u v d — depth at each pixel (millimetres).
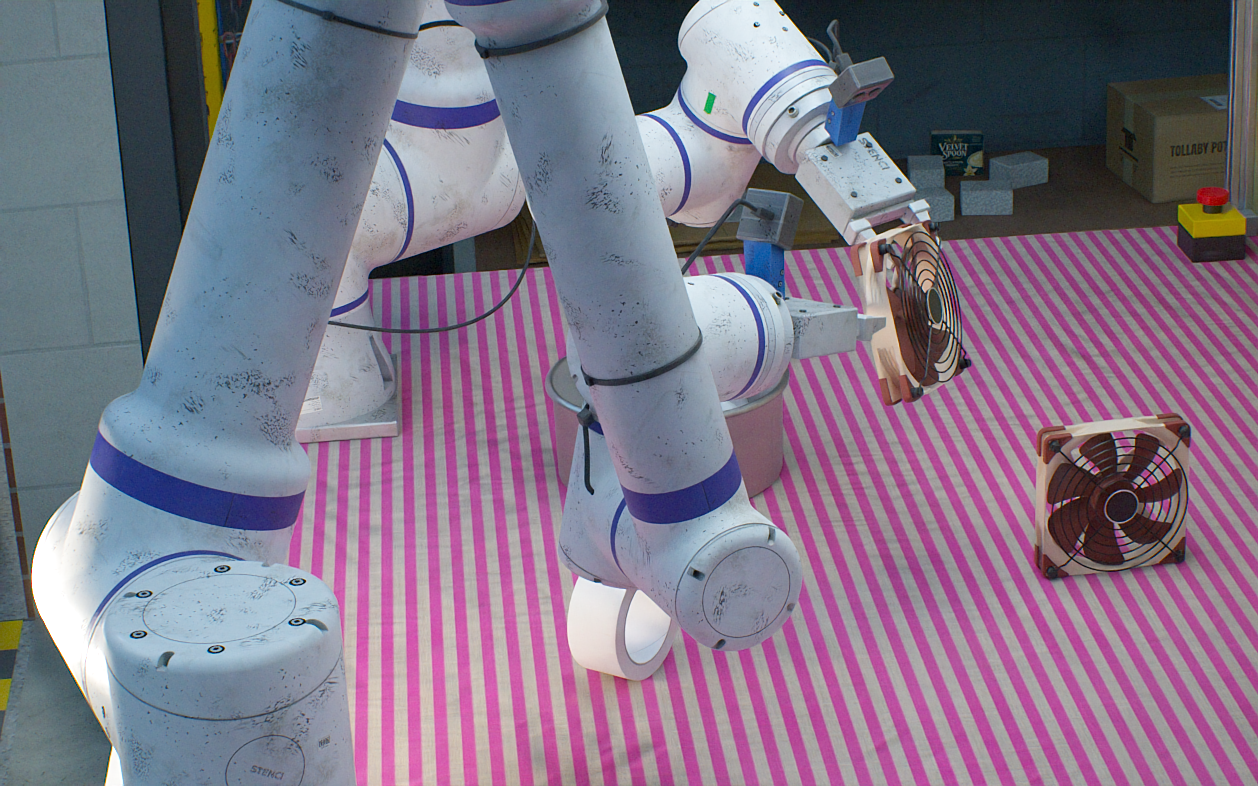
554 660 2260
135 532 1806
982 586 2355
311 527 2541
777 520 2508
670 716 2158
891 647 2253
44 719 3770
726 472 1850
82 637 1791
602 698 2192
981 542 2441
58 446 3980
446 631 2320
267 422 1822
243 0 5170
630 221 1746
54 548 1889
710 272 3186
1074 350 2890
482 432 2746
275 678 1646
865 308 2200
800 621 2308
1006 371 2840
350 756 1732
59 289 3889
